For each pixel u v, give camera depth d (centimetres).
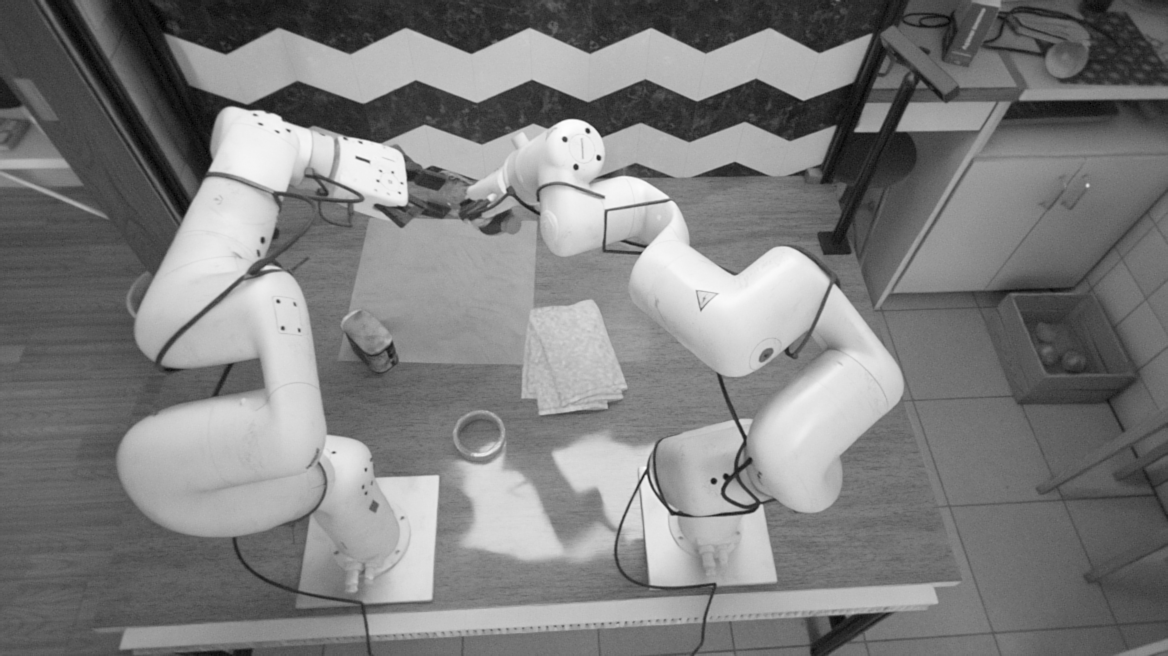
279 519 75.6
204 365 68.6
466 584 117.0
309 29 133.1
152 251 164.8
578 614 115.5
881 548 123.1
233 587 115.3
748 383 139.9
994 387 227.9
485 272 151.9
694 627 184.7
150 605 113.3
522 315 146.3
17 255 240.3
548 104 150.3
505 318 145.7
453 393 136.0
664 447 94.0
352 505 95.3
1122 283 219.8
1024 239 215.9
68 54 123.7
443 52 138.7
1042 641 186.4
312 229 156.5
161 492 65.6
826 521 125.3
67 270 237.8
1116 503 208.1
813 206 166.5
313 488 81.6
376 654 178.2
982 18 161.1
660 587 110.7
